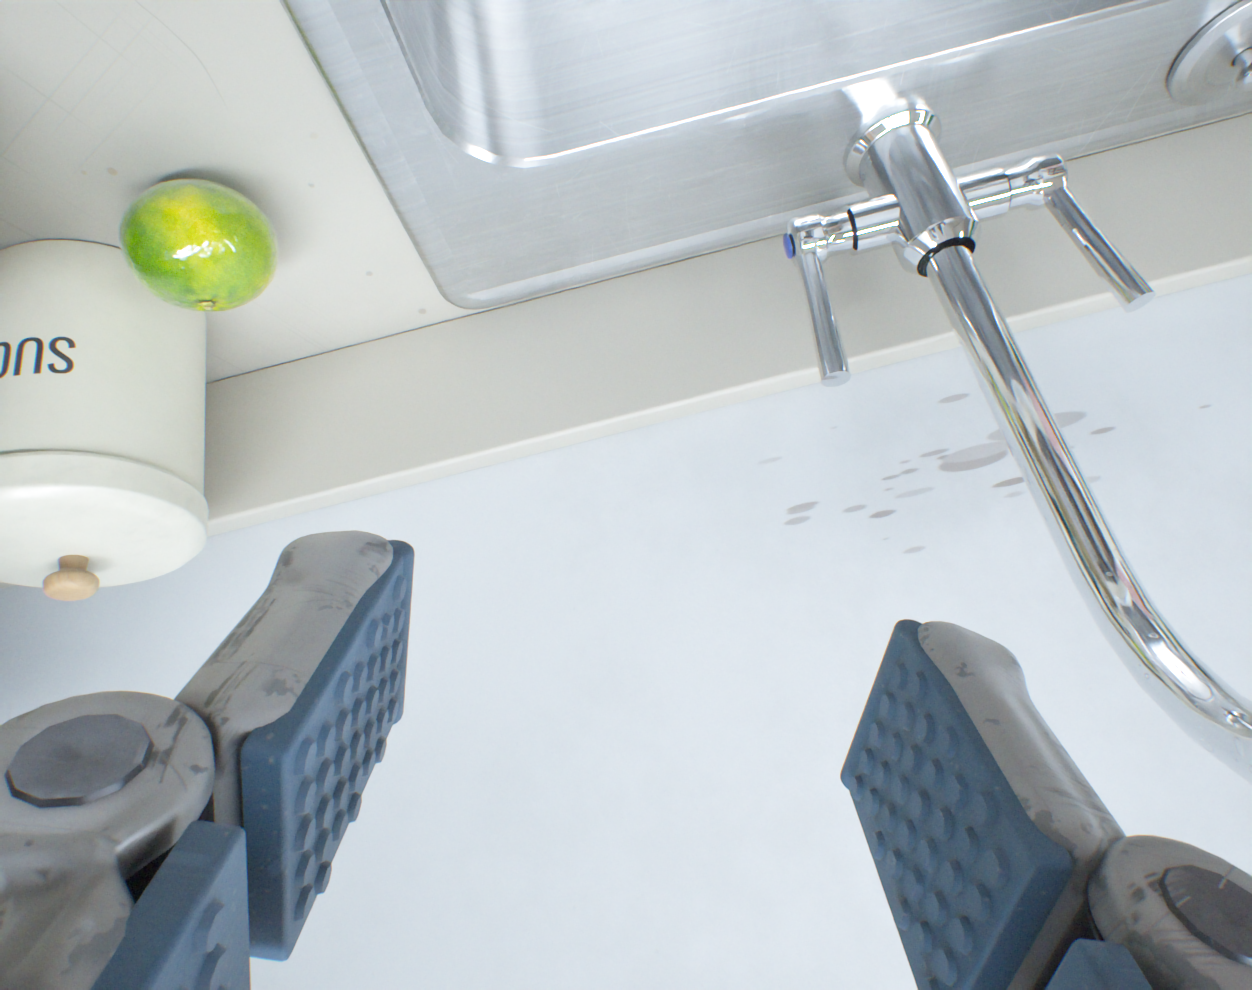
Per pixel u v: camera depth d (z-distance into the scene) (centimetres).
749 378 45.7
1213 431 42.8
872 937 35.6
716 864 37.6
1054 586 40.7
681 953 36.3
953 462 44.0
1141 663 30.6
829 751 38.9
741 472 45.4
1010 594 40.8
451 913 38.2
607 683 41.6
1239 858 35.0
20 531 34.4
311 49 32.9
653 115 40.9
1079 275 45.7
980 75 41.6
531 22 44.1
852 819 37.6
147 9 30.6
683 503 45.1
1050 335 46.4
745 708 40.2
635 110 41.2
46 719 5.8
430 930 38.0
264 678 6.5
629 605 43.1
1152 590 40.0
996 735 7.5
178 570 47.6
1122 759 37.1
